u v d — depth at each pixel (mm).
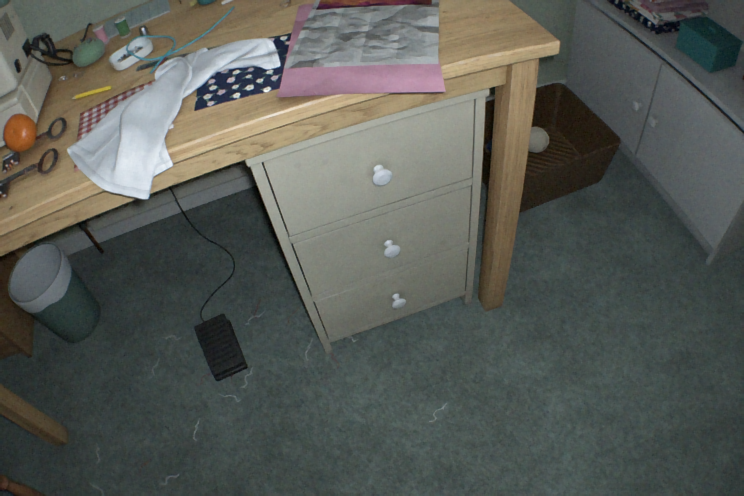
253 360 1220
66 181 582
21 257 1183
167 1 913
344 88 620
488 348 1182
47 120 692
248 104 626
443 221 981
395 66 643
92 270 1453
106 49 819
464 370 1154
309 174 781
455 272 1132
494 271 1108
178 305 1342
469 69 653
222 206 1560
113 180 575
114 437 1102
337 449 1063
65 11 969
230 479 1031
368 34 705
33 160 627
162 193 1377
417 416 1096
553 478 967
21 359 1260
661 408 1022
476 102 782
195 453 1073
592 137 1460
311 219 856
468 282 1183
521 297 1258
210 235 1490
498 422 1065
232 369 1189
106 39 832
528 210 1431
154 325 1307
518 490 962
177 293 1368
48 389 1194
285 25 757
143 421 1129
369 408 1119
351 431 1088
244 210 1539
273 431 1100
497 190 923
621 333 1159
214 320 1227
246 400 1154
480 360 1165
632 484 925
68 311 1195
